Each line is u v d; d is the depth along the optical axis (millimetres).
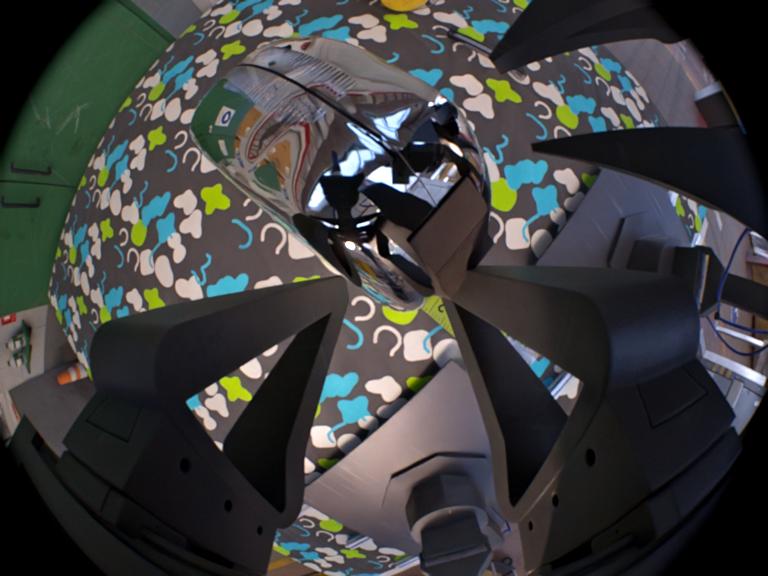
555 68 345
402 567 470
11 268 278
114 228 404
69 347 1158
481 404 63
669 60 884
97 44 185
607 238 360
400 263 50
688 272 242
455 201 51
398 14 342
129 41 272
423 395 398
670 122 1039
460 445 408
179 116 375
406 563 467
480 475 407
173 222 401
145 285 416
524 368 61
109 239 407
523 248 393
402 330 413
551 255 367
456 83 362
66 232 407
